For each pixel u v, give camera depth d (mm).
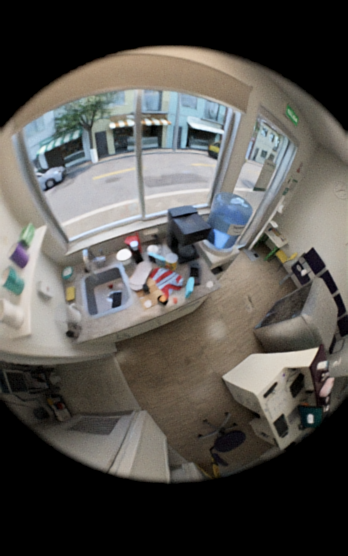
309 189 1119
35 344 287
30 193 328
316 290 830
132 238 886
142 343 1369
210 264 960
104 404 833
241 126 459
